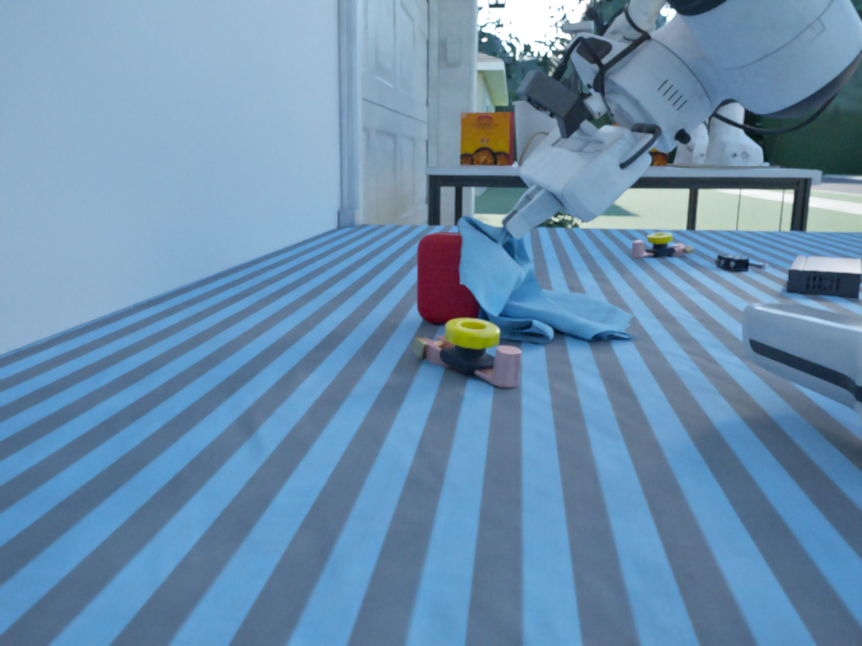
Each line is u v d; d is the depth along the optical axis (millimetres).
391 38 3080
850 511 352
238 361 594
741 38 573
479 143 3323
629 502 357
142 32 815
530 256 1235
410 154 3728
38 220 648
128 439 431
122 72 776
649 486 375
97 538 321
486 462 402
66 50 682
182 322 730
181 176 916
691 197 3932
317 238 1475
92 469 390
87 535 323
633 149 615
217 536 323
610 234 1597
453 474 387
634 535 326
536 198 693
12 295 618
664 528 333
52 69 662
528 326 679
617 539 323
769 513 348
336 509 348
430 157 4454
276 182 1273
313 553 309
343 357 609
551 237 1529
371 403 496
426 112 4339
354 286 939
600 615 270
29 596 279
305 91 1427
